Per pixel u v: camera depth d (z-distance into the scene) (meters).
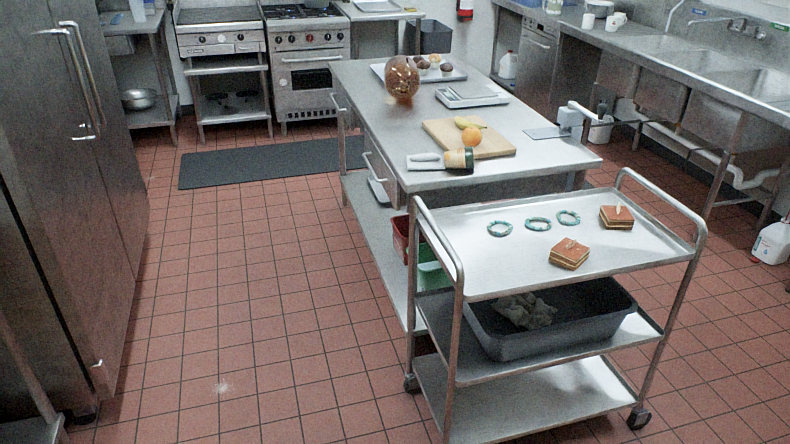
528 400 1.955
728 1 3.357
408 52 5.059
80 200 1.892
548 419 1.885
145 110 4.260
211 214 3.345
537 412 1.910
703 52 3.430
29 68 1.597
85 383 1.862
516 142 2.072
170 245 3.053
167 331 2.466
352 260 2.950
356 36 4.146
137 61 4.441
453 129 2.118
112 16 4.005
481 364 1.664
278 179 3.750
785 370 2.295
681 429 2.041
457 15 4.903
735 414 2.100
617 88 3.585
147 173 3.810
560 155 1.976
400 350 2.382
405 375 2.111
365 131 2.278
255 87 4.829
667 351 2.389
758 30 3.073
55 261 1.601
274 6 4.419
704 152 3.252
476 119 2.212
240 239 3.113
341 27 3.946
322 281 2.791
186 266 2.887
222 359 2.325
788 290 2.742
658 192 1.699
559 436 2.013
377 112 2.329
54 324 1.707
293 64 4.021
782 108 2.513
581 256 1.525
